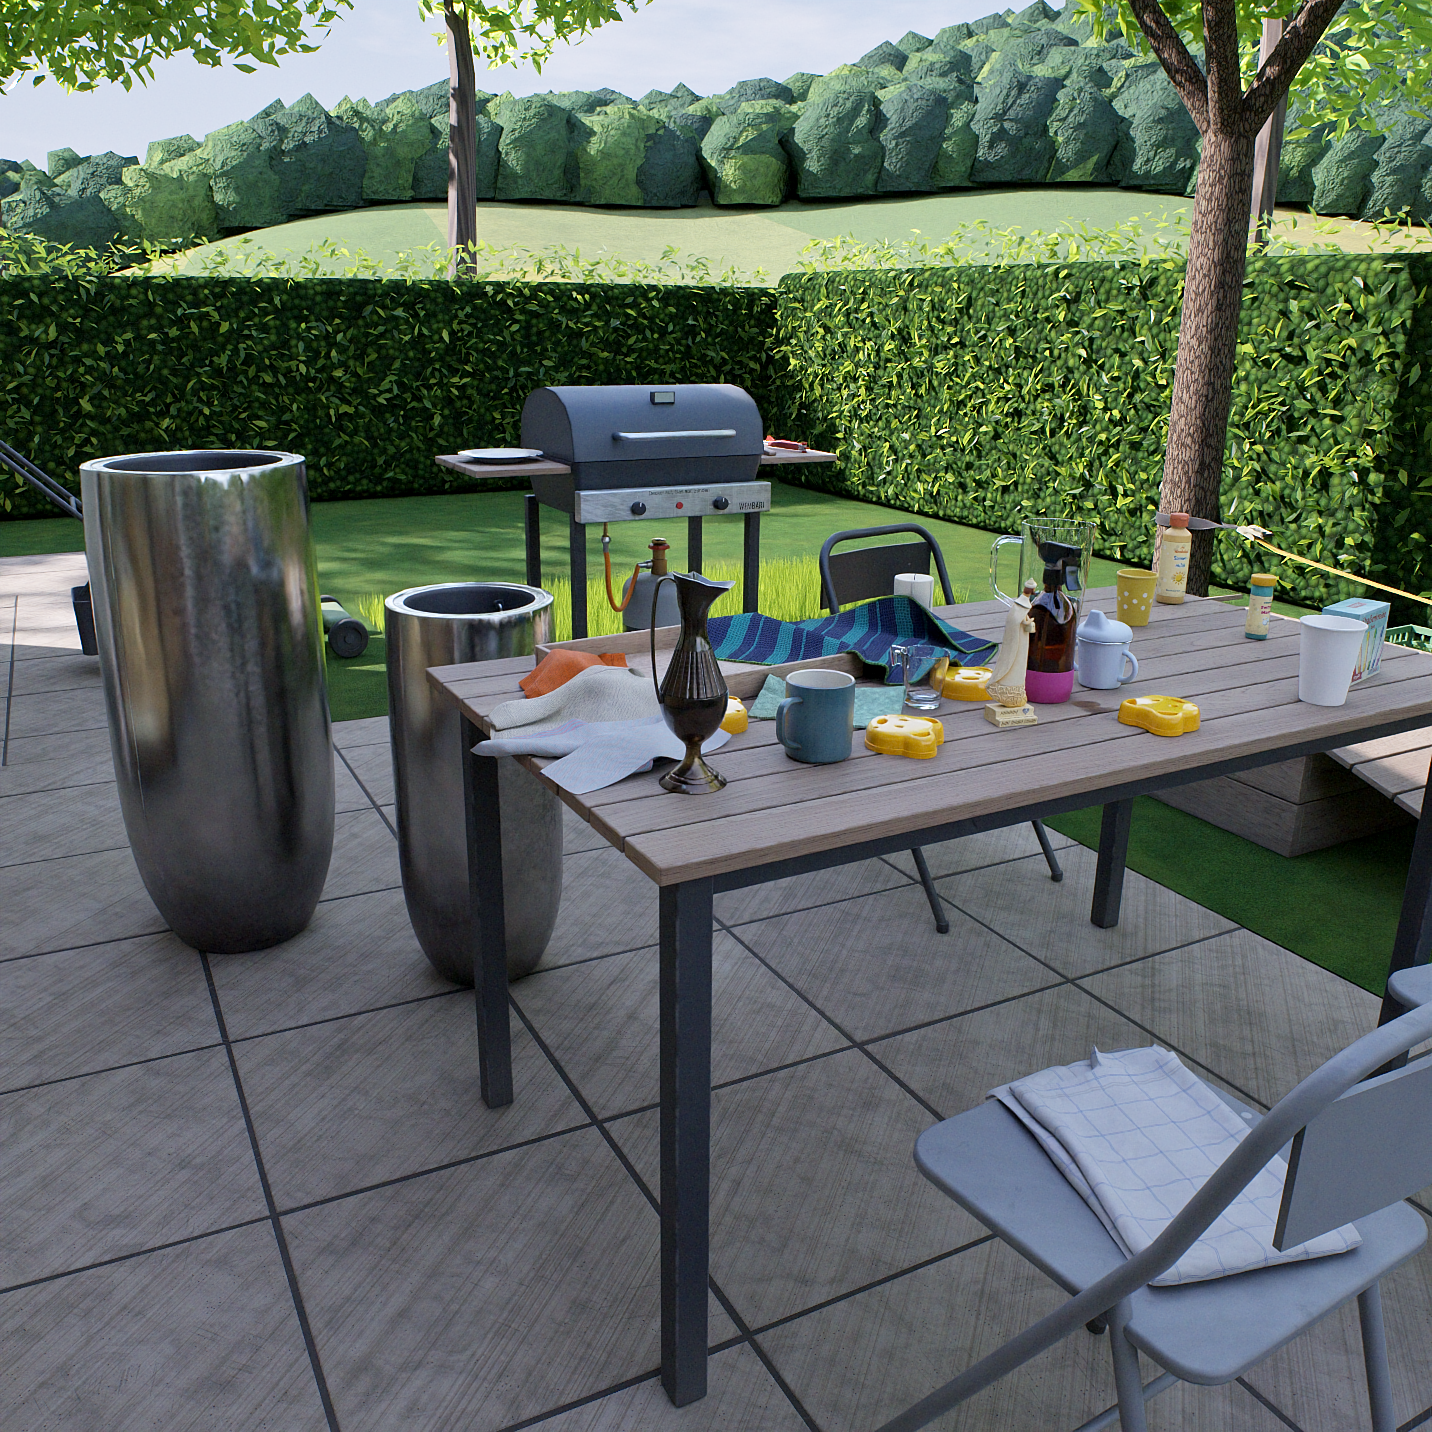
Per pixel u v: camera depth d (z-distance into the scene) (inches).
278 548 90.85
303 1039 88.18
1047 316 271.41
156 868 95.06
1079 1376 60.42
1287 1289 41.92
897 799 54.66
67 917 104.99
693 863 48.32
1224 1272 42.10
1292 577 226.84
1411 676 75.17
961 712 67.25
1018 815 59.07
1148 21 191.77
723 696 54.28
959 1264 67.84
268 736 93.11
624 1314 64.09
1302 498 222.73
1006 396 288.74
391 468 342.69
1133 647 80.80
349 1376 59.78
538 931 94.48
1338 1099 33.65
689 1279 56.37
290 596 92.52
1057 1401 58.97
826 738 58.26
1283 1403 58.78
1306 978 98.27
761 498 144.46
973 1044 88.95
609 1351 61.70
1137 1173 47.32
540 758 59.05
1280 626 87.16
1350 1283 42.16
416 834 90.14
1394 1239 44.23
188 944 100.01
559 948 101.59
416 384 338.44
